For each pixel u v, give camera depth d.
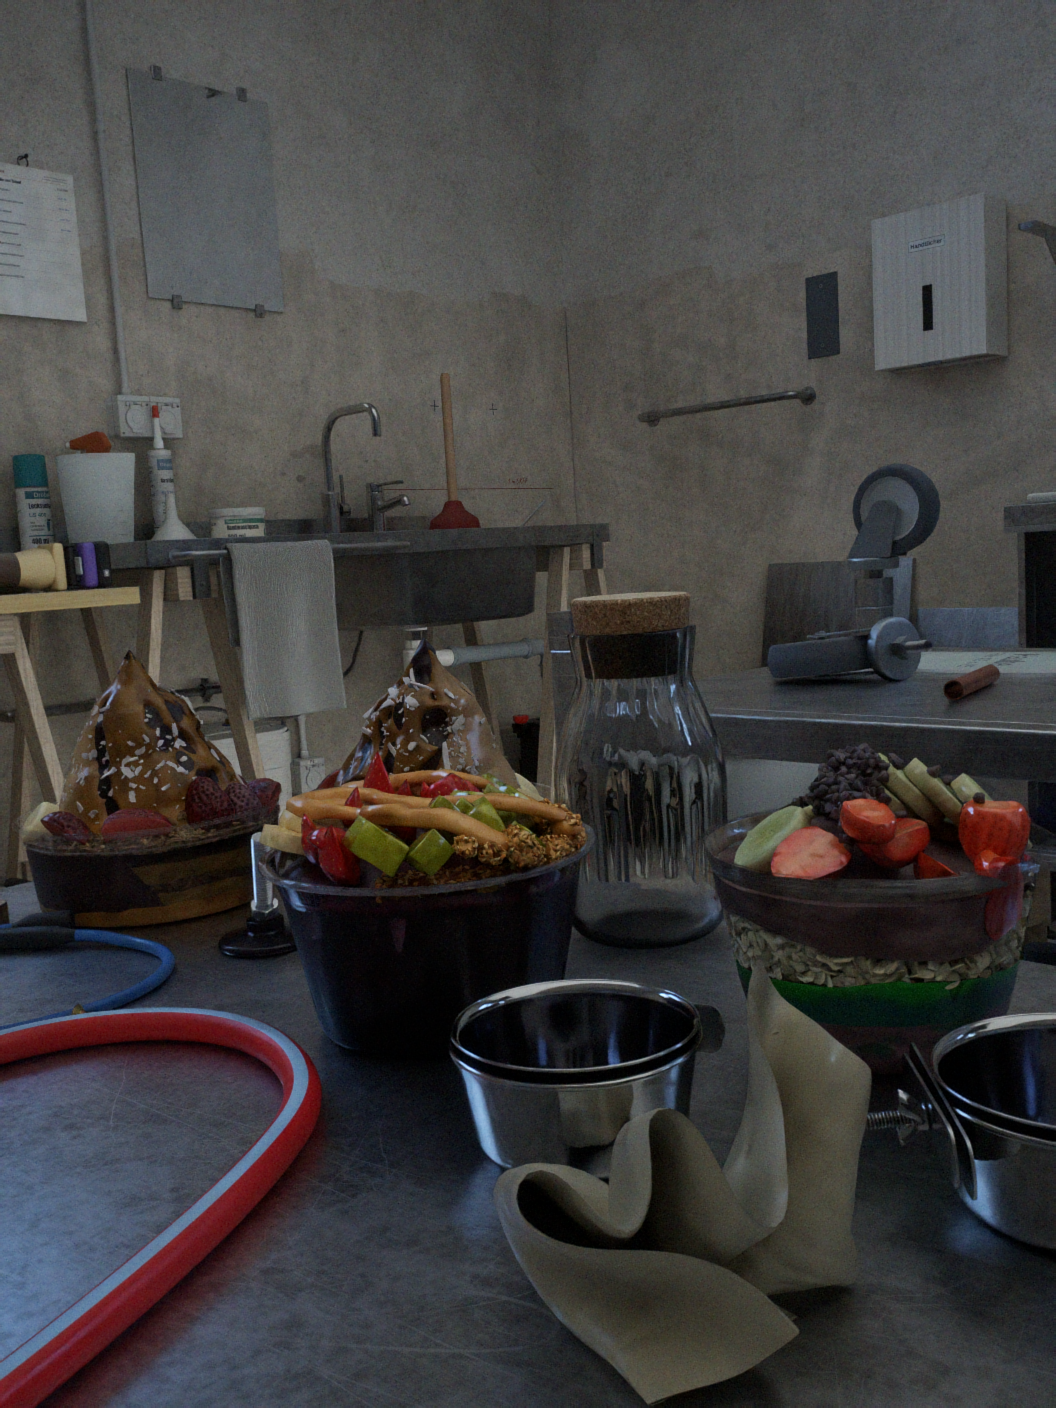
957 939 0.434
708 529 3.527
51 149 2.642
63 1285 0.362
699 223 3.422
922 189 2.989
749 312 3.349
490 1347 0.321
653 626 0.602
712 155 3.368
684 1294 0.308
